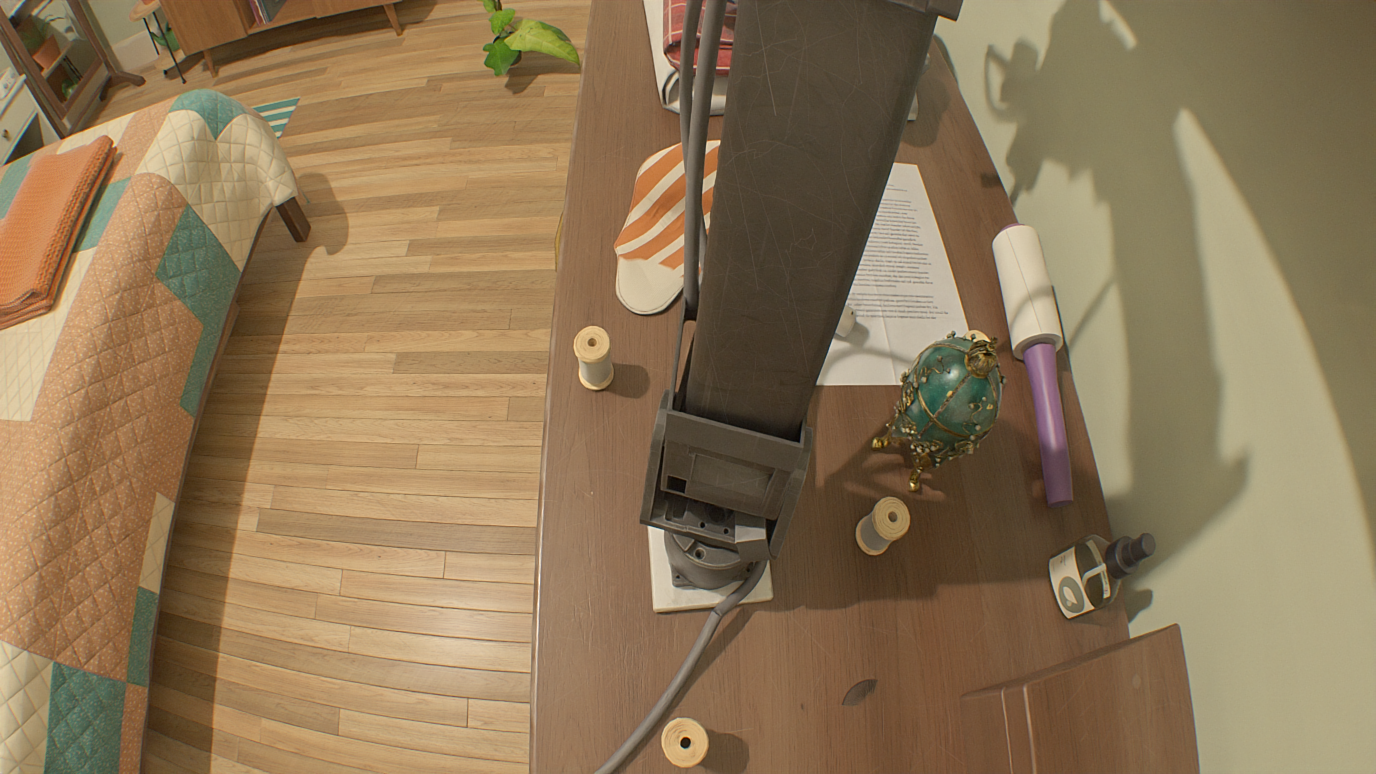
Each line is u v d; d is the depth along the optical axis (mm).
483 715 1081
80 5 1643
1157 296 384
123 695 740
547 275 1568
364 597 1171
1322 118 195
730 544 323
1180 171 342
